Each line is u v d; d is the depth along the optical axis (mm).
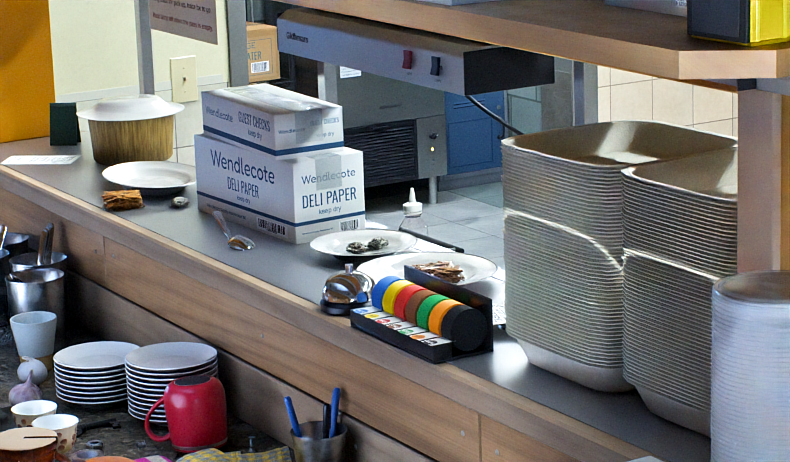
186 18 3660
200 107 5213
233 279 3085
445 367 2611
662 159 2418
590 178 2412
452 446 2736
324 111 3272
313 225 3265
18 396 3342
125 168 3758
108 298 3689
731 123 6131
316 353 3033
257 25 8936
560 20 1955
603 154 2637
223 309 3287
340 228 3295
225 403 3141
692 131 2592
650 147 2645
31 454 2903
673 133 2620
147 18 4065
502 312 2774
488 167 9508
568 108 5832
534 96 9322
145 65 4082
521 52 2876
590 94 2823
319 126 3273
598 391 2492
